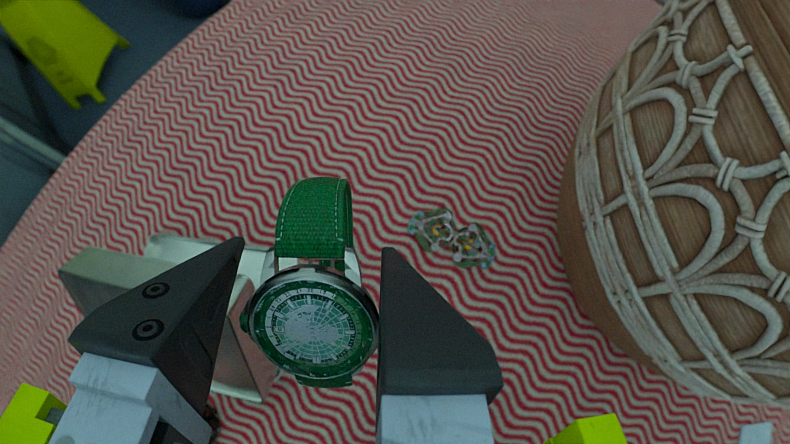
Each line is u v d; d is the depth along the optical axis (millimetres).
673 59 139
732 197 111
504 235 341
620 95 188
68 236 343
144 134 386
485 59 412
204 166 368
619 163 183
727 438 265
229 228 345
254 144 375
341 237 99
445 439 58
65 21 1006
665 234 153
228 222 347
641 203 167
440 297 92
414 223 339
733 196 110
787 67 78
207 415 286
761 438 257
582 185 231
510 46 421
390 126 380
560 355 304
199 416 77
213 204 353
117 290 211
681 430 273
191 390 74
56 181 369
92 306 231
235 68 414
